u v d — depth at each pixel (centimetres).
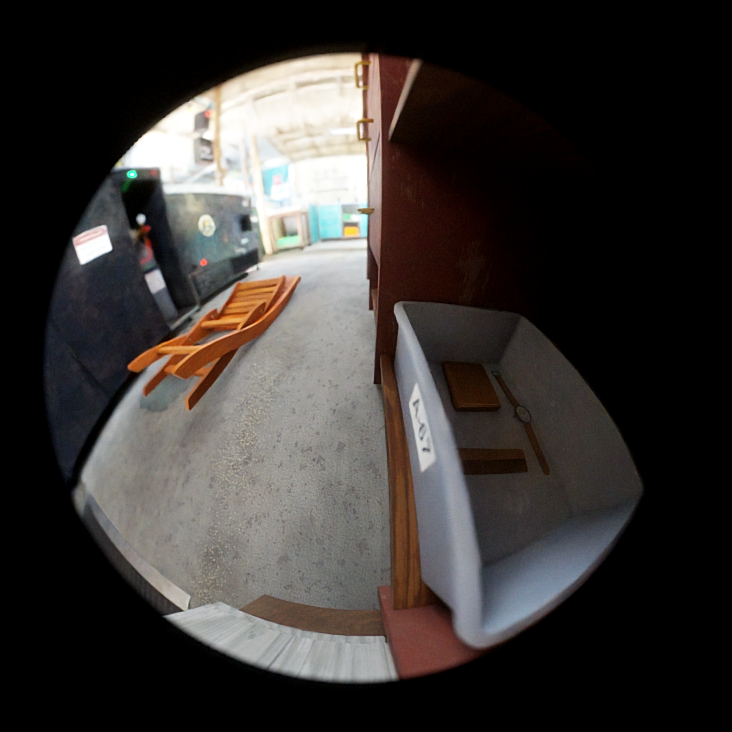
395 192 17.4
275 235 244.1
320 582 15.5
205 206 70.0
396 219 20.2
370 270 62.9
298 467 30.1
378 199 21.2
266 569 16.0
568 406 16.2
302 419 37.9
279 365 50.9
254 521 21.9
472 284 26.0
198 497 22.8
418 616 6.7
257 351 56.3
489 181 13.6
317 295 90.1
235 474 27.8
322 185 297.7
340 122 145.3
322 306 79.2
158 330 55.4
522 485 16.2
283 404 40.8
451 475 9.3
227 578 13.0
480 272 24.2
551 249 17.7
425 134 9.1
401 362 27.7
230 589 11.6
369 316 70.7
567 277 20.1
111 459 20.7
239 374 48.4
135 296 39.5
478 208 17.0
